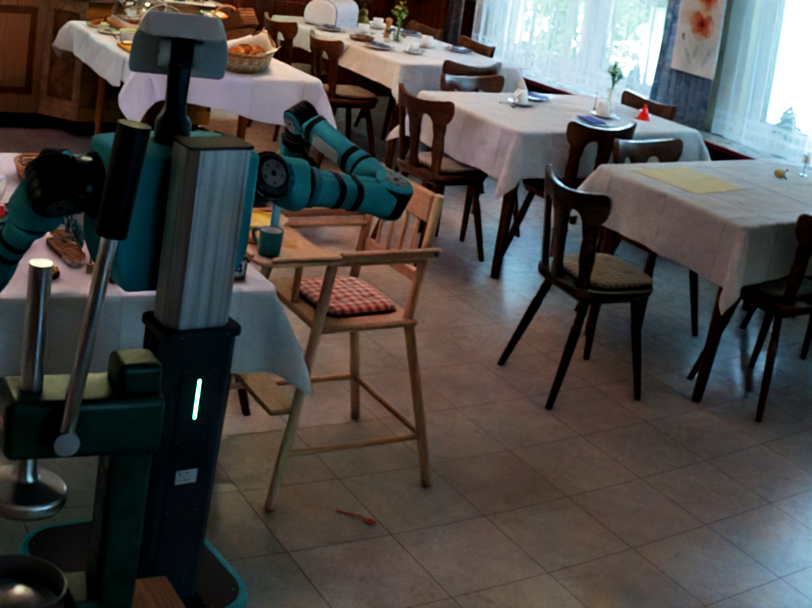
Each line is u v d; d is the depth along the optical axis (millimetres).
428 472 3138
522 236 5820
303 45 7770
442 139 5134
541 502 3060
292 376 2696
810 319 4202
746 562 2673
